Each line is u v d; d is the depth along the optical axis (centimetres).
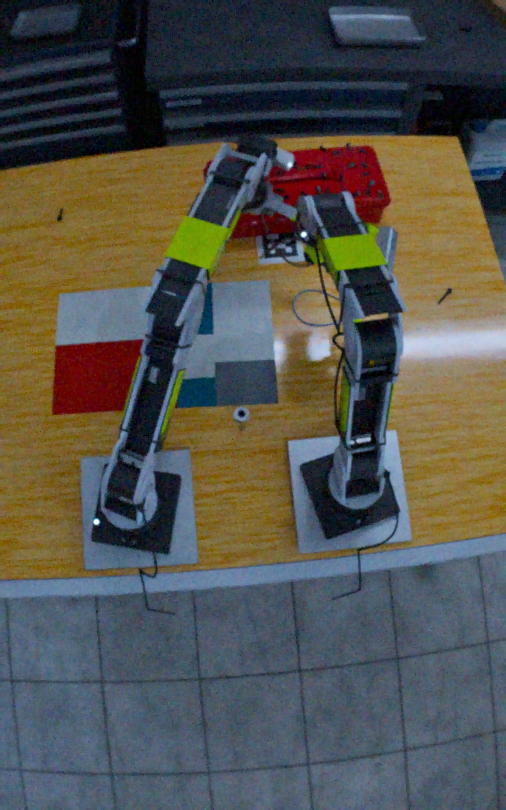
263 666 183.2
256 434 119.9
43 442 118.8
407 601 189.7
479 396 122.8
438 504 115.8
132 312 127.5
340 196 95.9
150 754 173.3
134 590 110.6
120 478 99.0
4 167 200.3
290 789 170.3
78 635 185.0
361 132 167.2
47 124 180.6
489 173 214.9
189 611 188.4
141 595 189.6
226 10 150.9
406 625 187.3
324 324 126.8
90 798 167.6
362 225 89.0
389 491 113.8
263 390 122.6
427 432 120.3
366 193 126.0
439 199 138.2
